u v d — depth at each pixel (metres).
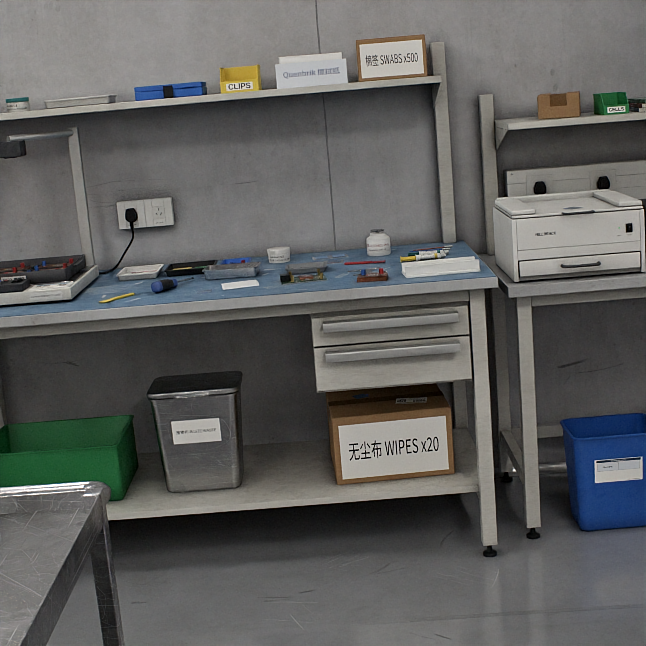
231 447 3.272
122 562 3.346
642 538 3.202
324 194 3.616
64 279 3.193
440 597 2.951
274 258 3.477
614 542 3.192
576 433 3.396
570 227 3.066
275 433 3.780
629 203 3.063
